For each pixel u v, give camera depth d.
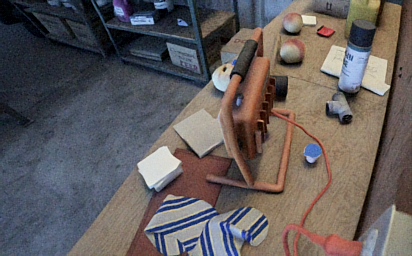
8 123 1.805
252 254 0.457
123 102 1.985
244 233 0.453
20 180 1.480
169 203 0.494
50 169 1.543
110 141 1.724
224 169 0.564
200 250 0.450
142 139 1.747
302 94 0.730
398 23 1.074
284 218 0.505
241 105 0.423
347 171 0.577
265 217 0.503
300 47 0.768
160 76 2.199
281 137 0.632
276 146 0.615
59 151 1.644
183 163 0.573
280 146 0.615
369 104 0.716
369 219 0.463
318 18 1.041
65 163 1.581
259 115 0.481
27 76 2.220
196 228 0.478
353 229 0.492
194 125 0.642
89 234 0.452
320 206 0.523
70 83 2.157
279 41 0.867
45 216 1.332
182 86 2.111
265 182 0.554
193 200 0.516
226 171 0.561
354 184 0.557
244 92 0.443
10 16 2.895
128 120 1.858
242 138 0.443
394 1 1.601
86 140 1.720
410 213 0.255
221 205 0.517
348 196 0.538
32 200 1.393
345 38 0.942
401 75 0.673
